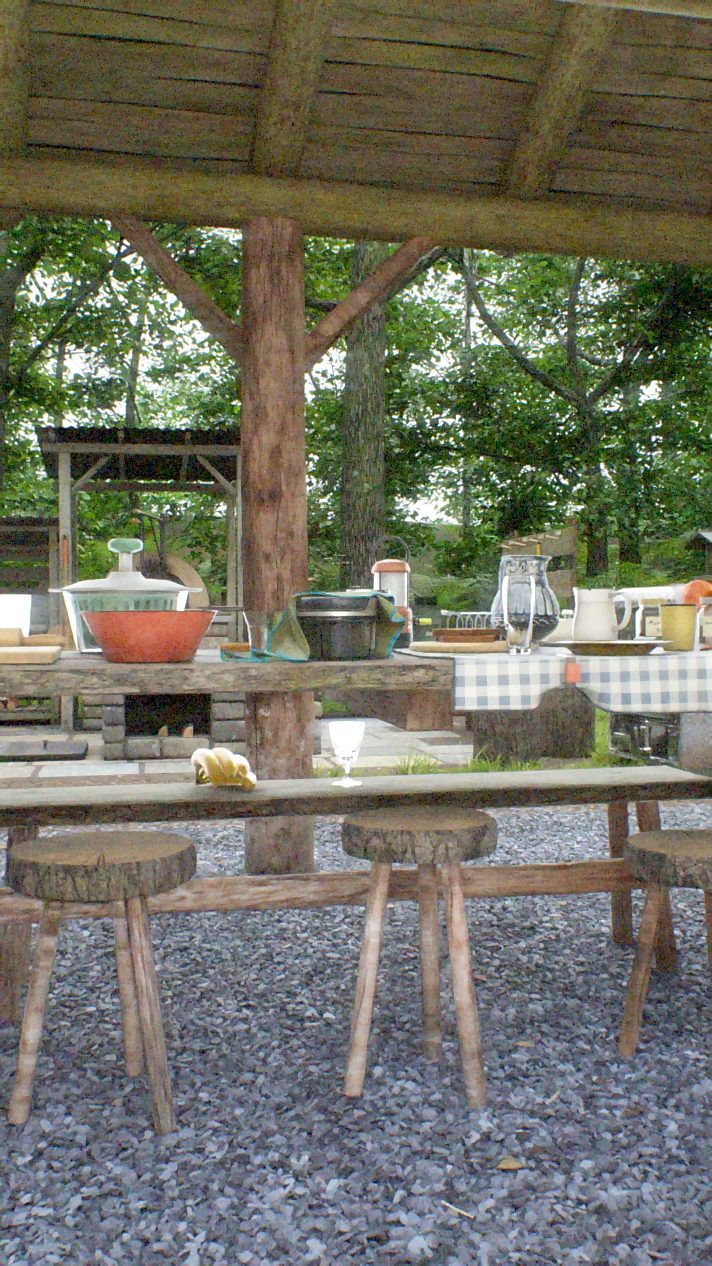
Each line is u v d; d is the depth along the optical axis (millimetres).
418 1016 2333
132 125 3703
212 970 2629
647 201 4220
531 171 3669
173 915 3133
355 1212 1538
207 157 3887
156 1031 1801
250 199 3589
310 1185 1623
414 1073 2027
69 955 2749
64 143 3786
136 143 3800
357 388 13282
